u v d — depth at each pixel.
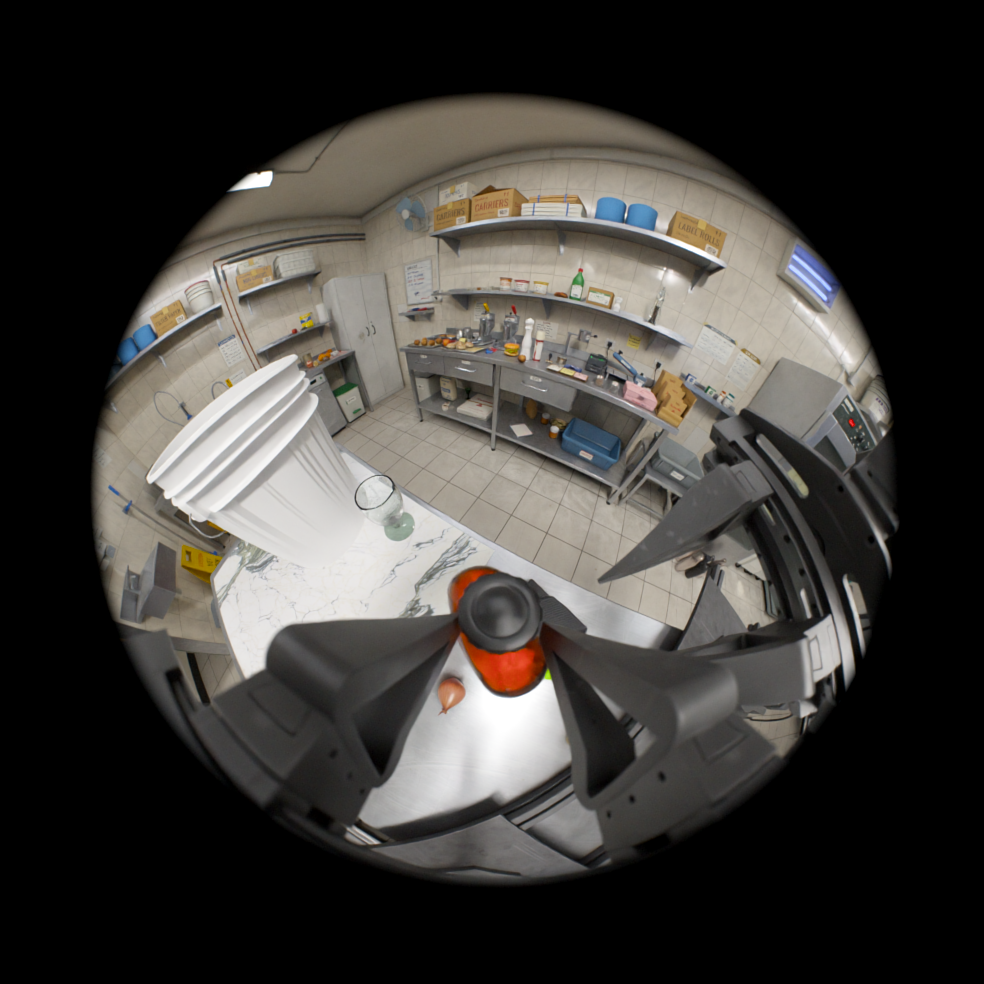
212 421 0.068
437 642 0.052
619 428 1.640
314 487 0.238
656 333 0.802
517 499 1.554
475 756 0.143
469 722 0.186
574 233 0.606
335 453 0.302
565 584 0.347
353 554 0.347
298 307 0.984
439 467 1.711
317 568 0.313
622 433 1.655
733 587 1.018
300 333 1.105
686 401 0.765
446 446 1.885
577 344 1.302
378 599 0.302
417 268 1.204
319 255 0.724
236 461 0.109
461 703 0.207
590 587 1.149
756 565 0.915
